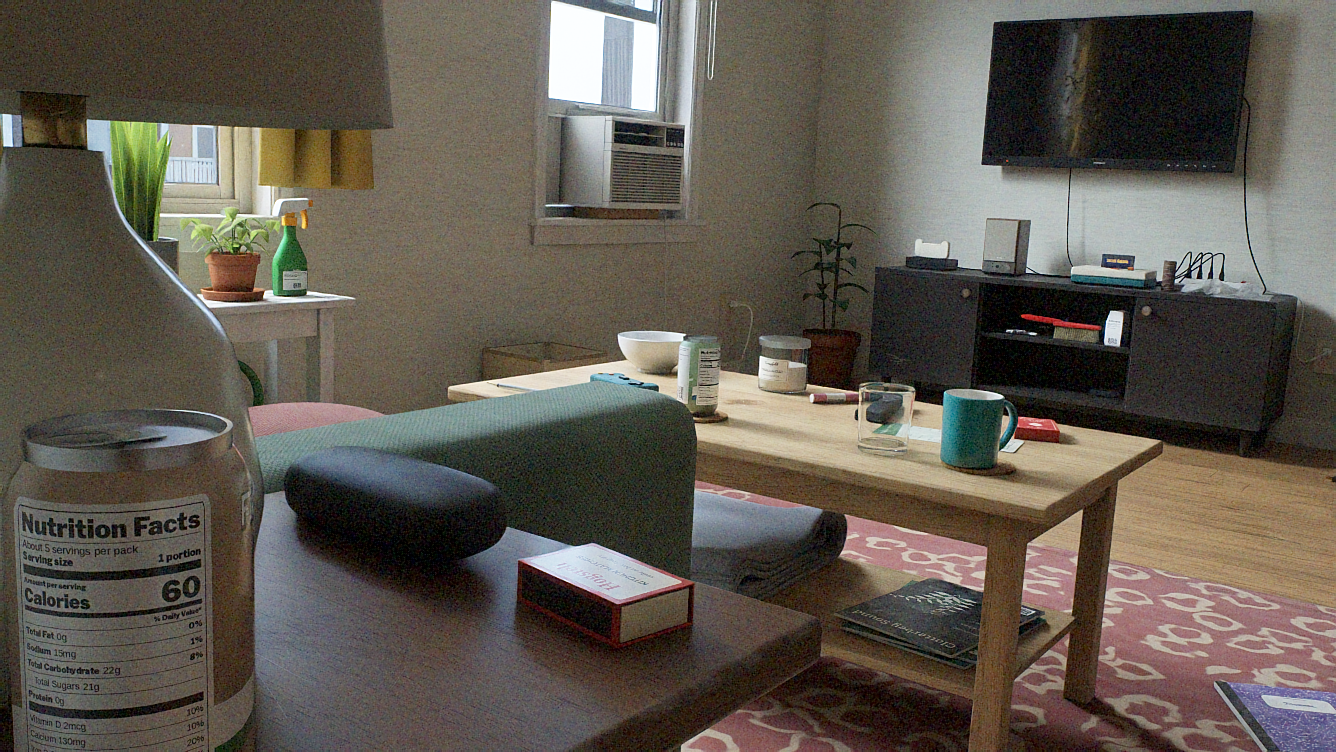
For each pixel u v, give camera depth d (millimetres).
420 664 472
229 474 327
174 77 346
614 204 3844
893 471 1543
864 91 4923
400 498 590
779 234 4933
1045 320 4180
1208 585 2485
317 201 3042
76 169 428
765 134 4741
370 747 402
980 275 4282
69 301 408
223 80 357
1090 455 1699
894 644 1697
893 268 4448
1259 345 3706
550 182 3889
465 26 3372
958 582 2426
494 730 419
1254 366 3720
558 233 3791
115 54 335
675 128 4057
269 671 459
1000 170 4608
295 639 491
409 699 440
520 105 3594
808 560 1991
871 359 4528
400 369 3346
